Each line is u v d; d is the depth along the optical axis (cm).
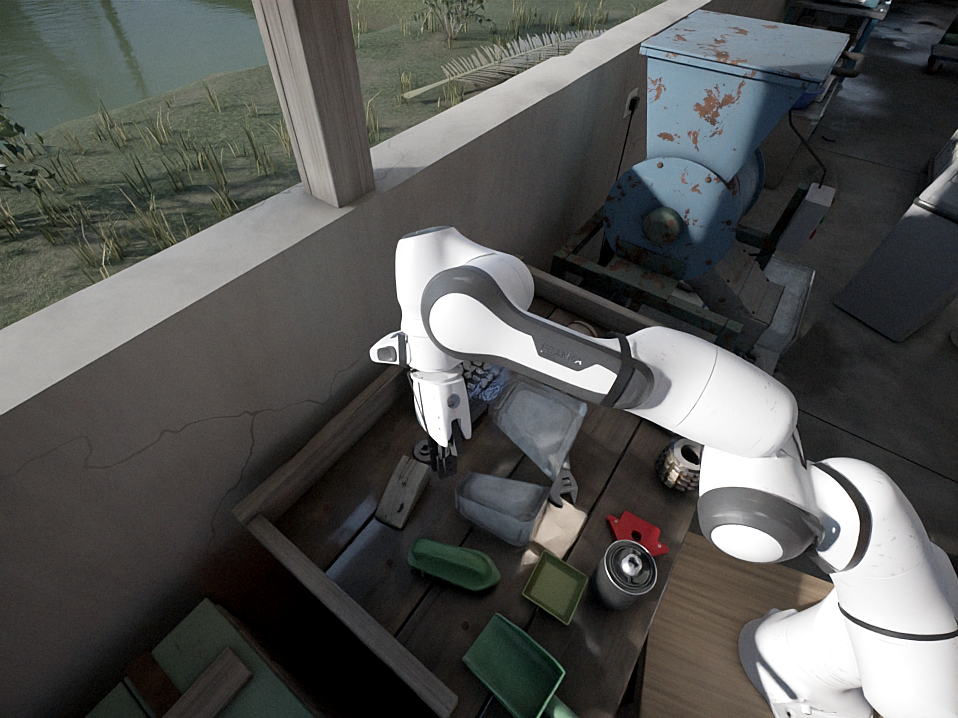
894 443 187.0
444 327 46.2
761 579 95.0
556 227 159.2
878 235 289.8
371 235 82.4
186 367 63.3
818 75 86.8
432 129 97.5
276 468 90.3
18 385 50.2
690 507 87.9
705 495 52.3
